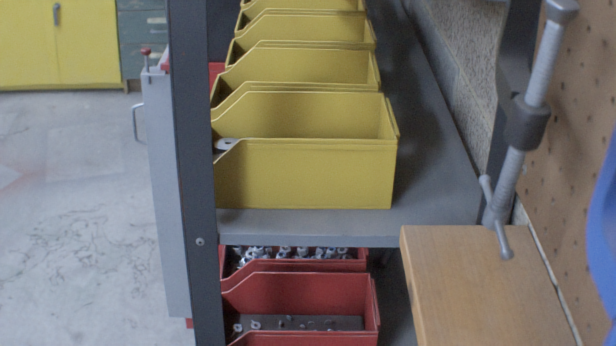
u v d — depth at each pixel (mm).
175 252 1740
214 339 681
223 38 1457
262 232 618
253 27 925
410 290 510
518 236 554
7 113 3380
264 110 709
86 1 3303
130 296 2216
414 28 1162
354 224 633
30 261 2339
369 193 645
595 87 378
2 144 3087
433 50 998
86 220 2580
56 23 3303
